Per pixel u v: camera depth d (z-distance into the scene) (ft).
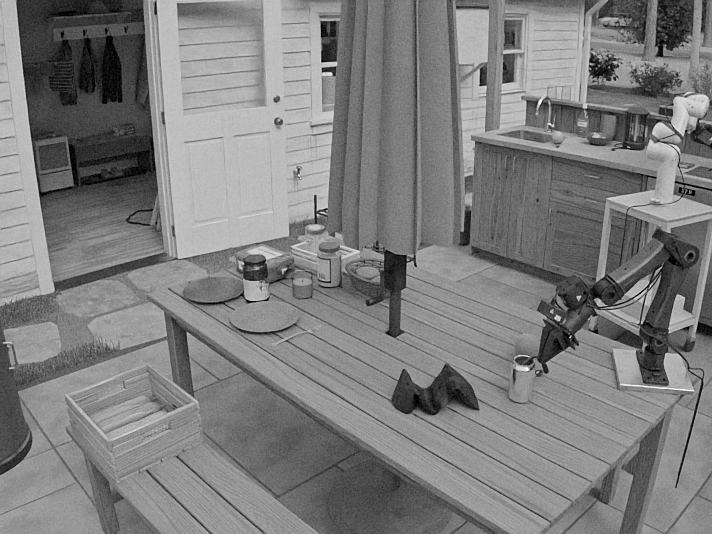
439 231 6.234
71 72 21.305
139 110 25.065
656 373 6.006
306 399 5.981
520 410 5.744
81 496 8.093
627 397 5.861
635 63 76.942
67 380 10.792
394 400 5.849
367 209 6.167
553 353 5.867
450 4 5.769
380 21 5.735
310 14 17.086
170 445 6.650
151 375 7.483
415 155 5.950
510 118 24.378
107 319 13.001
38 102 22.329
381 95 5.932
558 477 4.869
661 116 13.302
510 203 14.719
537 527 4.377
